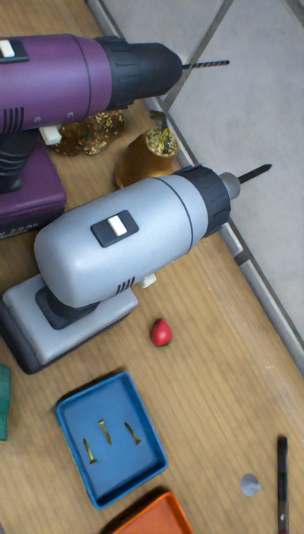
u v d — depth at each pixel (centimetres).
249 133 49.2
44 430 41.6
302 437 51.6
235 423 49.1
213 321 53.0
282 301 54.1
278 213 49.8
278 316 55.7
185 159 59.9
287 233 49.7
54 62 30.0
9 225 44.0
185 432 46.6
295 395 53.4
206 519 44.1
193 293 53.4
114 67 32.7
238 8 44.7
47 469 40.5
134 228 26.9
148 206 28.3
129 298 42.4
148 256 28.1
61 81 30.4
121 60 33.1
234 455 47.7
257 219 52.8
